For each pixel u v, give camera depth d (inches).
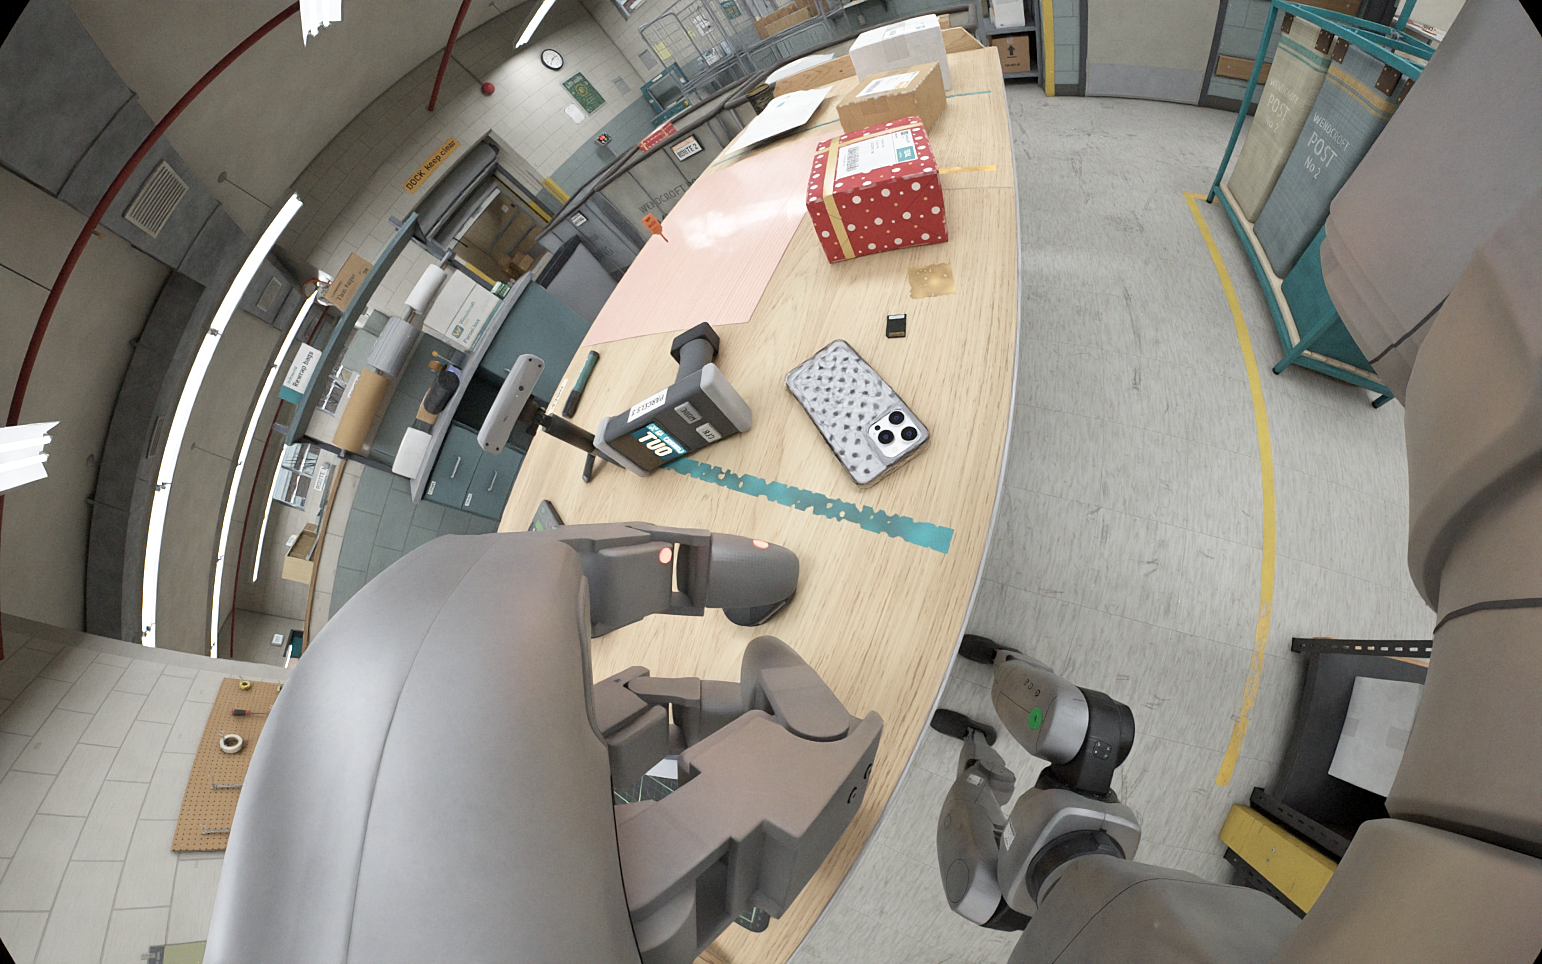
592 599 3.07
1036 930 3.97
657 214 63.34
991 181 12.09
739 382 14.92
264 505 94.21
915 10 70.35
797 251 16.42
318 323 97.13
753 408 14.02
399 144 61.85
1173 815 15.80
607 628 3.17
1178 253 30.10
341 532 48.57
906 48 14.44
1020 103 55.23
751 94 26.71
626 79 124.00
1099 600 28.50
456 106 70.92
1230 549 21.37
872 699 8.65
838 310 13.66
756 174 23.12
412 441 52.25
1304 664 12.38
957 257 11.73
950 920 22.02
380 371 50.73
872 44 14.83
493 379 64.99
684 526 13.76
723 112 40.51
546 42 81.23
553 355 68.53
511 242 286.59
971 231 11.78
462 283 49.00
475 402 71.69
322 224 52.55
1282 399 19.38
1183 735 18.74
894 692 8.45
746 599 4.11
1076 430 34.62
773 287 16.19
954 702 32.68
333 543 46.98
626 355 20.98
